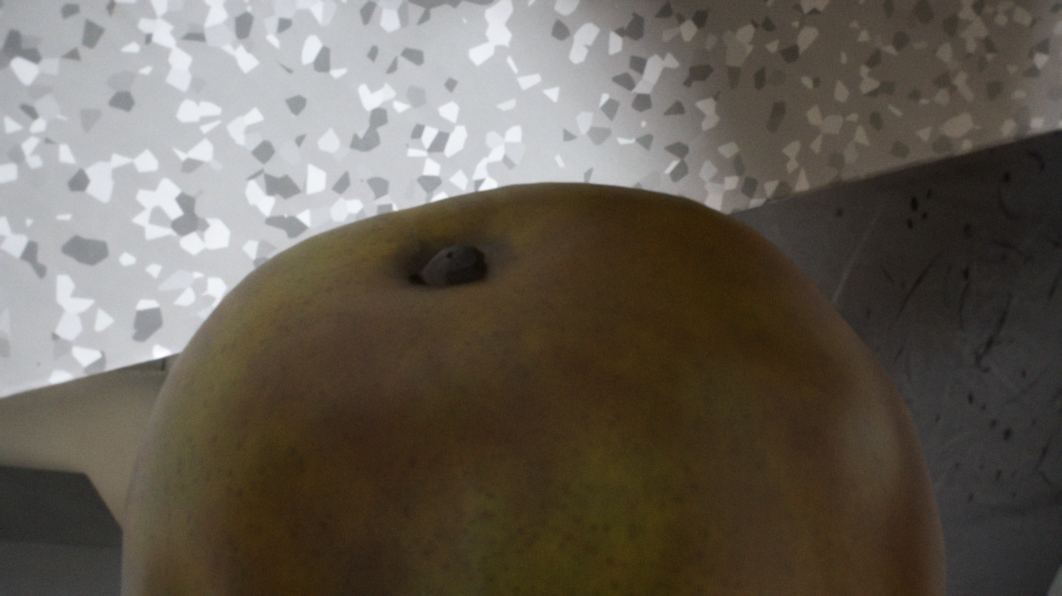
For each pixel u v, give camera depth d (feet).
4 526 2.761
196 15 0.633
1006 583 5.005
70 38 0.618
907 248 4.569
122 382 3.063
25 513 2.832
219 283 0.662
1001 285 4.721
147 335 0.657
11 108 0.616
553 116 0.699
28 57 0.614
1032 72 0.786
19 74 0.615
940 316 4.668
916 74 0.762
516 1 0.680
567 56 0.695
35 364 0.643
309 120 0.660
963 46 0.768
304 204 0.668
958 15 0.763
